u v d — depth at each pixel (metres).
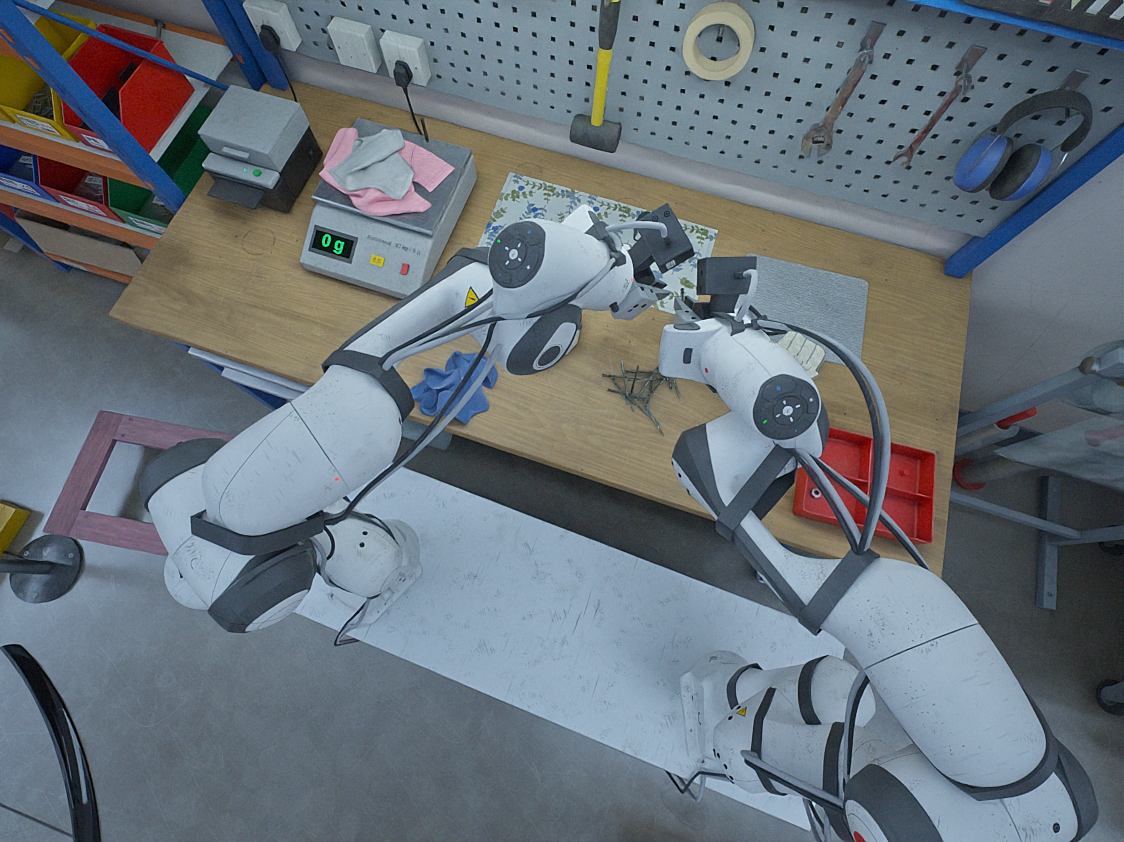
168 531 0.547
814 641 1.174
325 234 1.193
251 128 1.183
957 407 1.150
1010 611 1.778
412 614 1.185
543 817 1.587
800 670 0.844
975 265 1.202
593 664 1.156
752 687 0.928
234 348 1.180
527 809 1.593
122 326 2.081
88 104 1.044
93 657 1.712
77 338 2.063
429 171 1.197
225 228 1.278
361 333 0.609
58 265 2.125
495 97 1.224
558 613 1.188
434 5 1.069
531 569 1.217
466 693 1.688
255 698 1.679
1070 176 0.959
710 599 1.200
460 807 1.593
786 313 1.214
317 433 0.514
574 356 1.181
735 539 0.616
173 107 1.268
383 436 0.546
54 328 2.076
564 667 1.154
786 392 0.556
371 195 1.135
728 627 1.182
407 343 0.566
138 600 1.767
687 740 1.105
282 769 1.620
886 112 0.973
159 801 1.592
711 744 1.047
